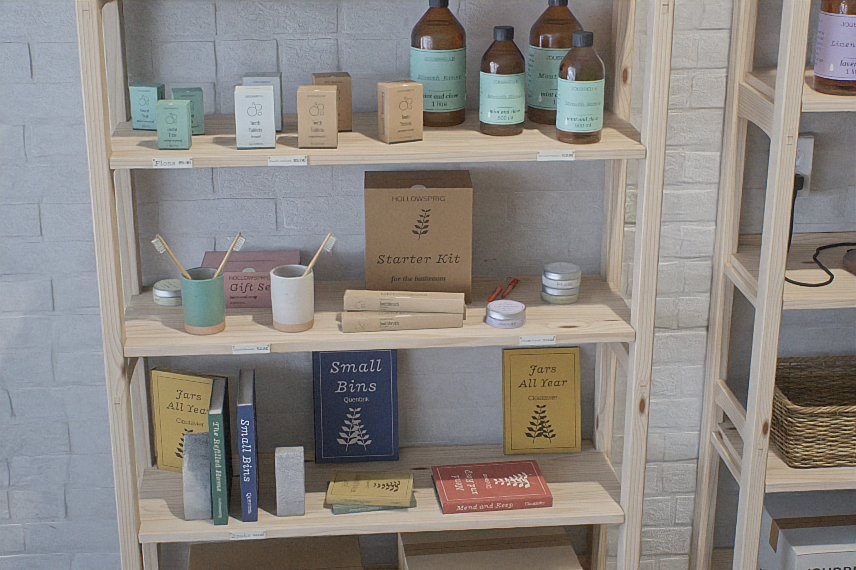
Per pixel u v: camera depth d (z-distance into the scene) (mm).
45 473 2645
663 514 2798
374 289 2425
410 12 2411
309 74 2434
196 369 2600
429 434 2690
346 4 2396
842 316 2684
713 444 2666
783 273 2303
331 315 2384
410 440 2693
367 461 2606
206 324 2285
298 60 2422
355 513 2432
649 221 2251
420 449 2671
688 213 2584
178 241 2514
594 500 2480
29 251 2495
